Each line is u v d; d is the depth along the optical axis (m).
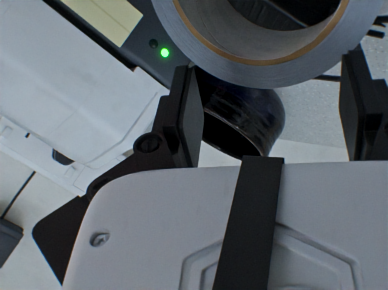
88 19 0.322
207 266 0.093
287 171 0.108
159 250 0.098
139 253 0.099
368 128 0.139
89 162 0.384
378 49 0.295
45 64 0.313
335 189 0.101
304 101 0.429
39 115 0.345
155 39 0.346
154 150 0.146
